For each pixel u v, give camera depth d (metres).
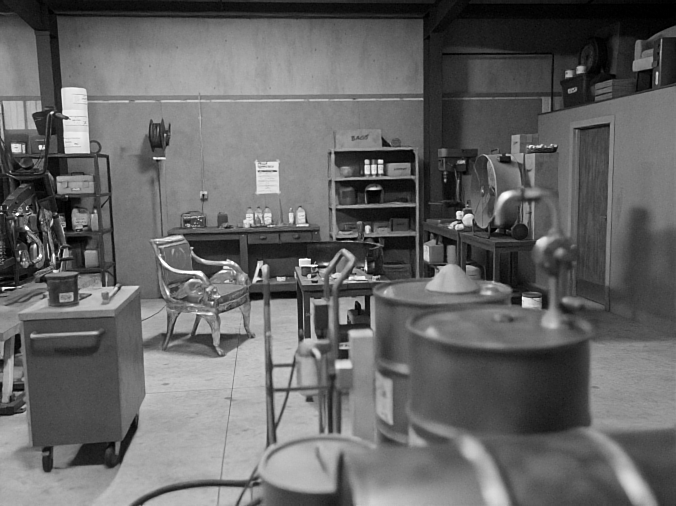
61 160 7.825
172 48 7.931
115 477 3.309
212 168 8.046
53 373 3.291
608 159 6.924
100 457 3.550
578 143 7.515
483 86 8.435
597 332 6.018
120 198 7.963
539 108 8.425
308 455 1.958
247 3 7.962
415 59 8.276
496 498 1.282
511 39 8.387
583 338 1.896
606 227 7.007
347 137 7.811
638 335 5.884
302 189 8.201
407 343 2.540
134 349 3.752
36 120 7.009
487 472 1.337
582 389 1.928
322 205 8.252
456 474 1.339
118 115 7.850
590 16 8.344
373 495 1.285
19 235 5.093
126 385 3.508
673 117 5.722
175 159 7.983
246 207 8.148
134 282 8.099
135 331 3.798
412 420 2.078
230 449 3.610
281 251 8.261
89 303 3.446
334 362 2.533
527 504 1.281
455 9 7.030
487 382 1.852
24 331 3.252
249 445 3.657
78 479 3.299
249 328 6.460
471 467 1.360
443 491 1.298
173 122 7.931
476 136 8.374
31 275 5.250
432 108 7.921
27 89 7.815
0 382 4.730
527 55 8.434
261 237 7.699
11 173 5.434
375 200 8.178
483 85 8.432
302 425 3.930
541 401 1.847
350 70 8.202
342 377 2.281
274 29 8.046
